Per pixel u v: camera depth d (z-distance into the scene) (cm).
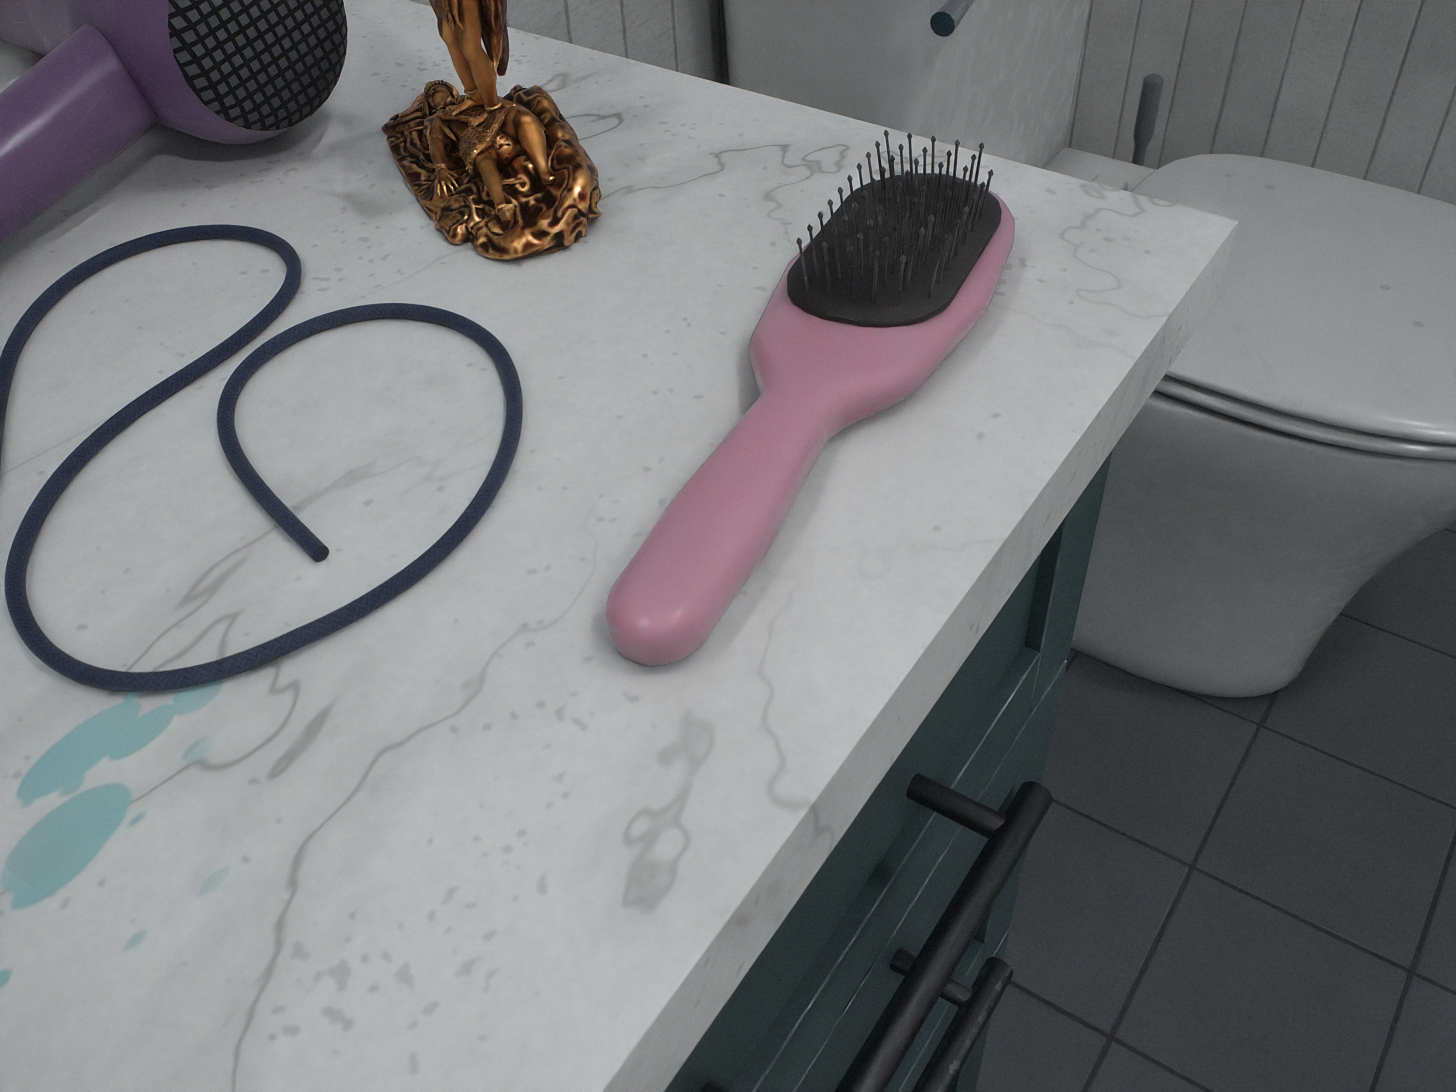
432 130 49.9
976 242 41.7
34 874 28.9
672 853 28.7
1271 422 104.7
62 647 33.8
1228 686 138.0
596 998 26.4
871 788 33.2
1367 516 110.5
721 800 29.6
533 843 29.0
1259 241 116.9
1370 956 118.6
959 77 109.7
